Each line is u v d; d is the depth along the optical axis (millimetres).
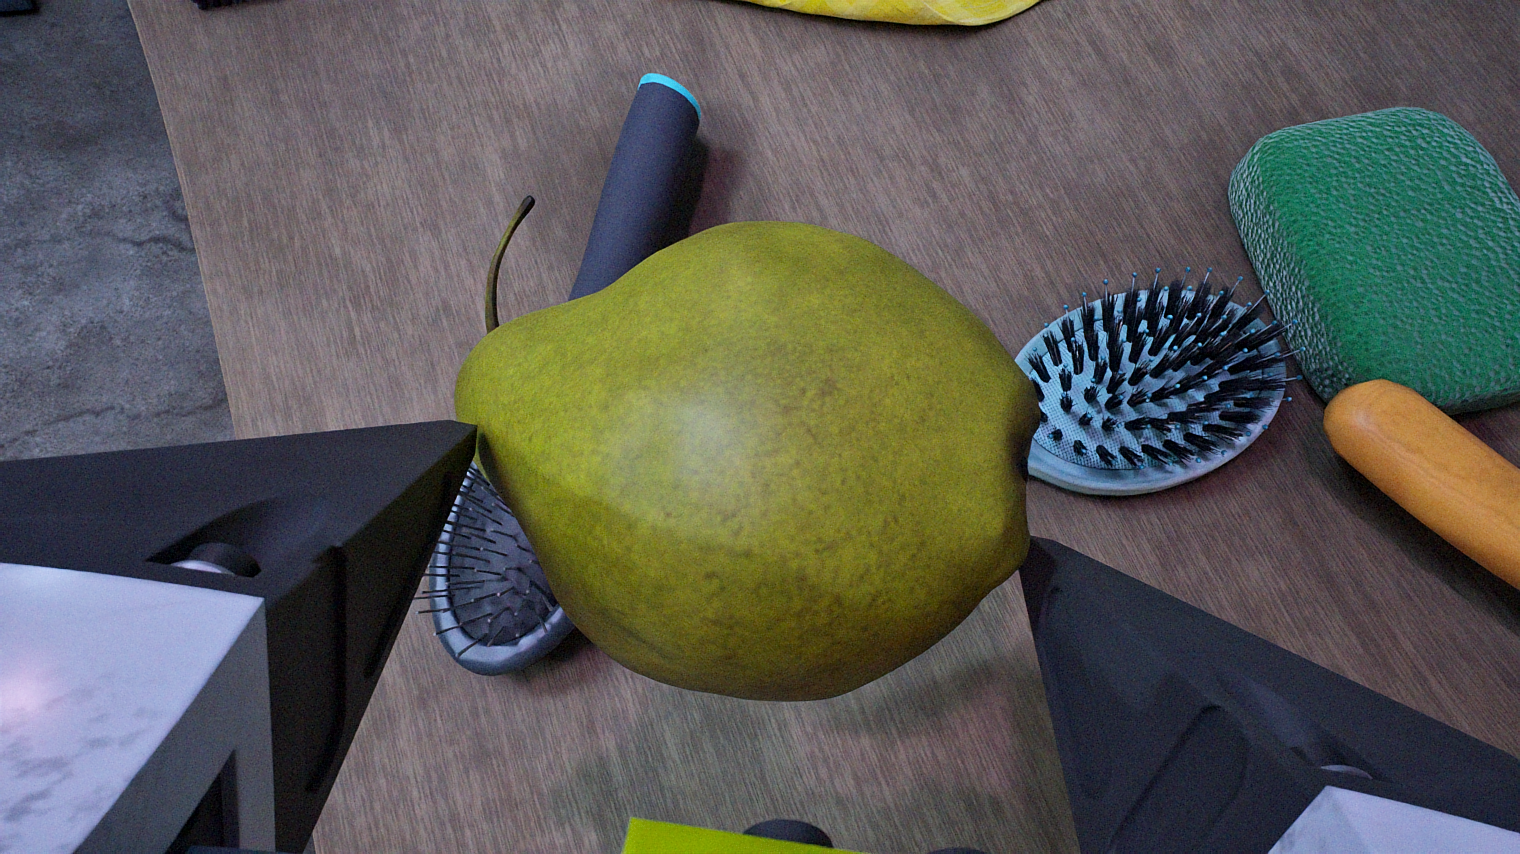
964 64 382
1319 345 314
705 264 118
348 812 297
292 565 75
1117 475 308
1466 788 86
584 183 370
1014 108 375
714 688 120
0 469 82
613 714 304
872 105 377
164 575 69
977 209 360
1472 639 304
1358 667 302
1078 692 118
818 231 124
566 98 383
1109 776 106
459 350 348
